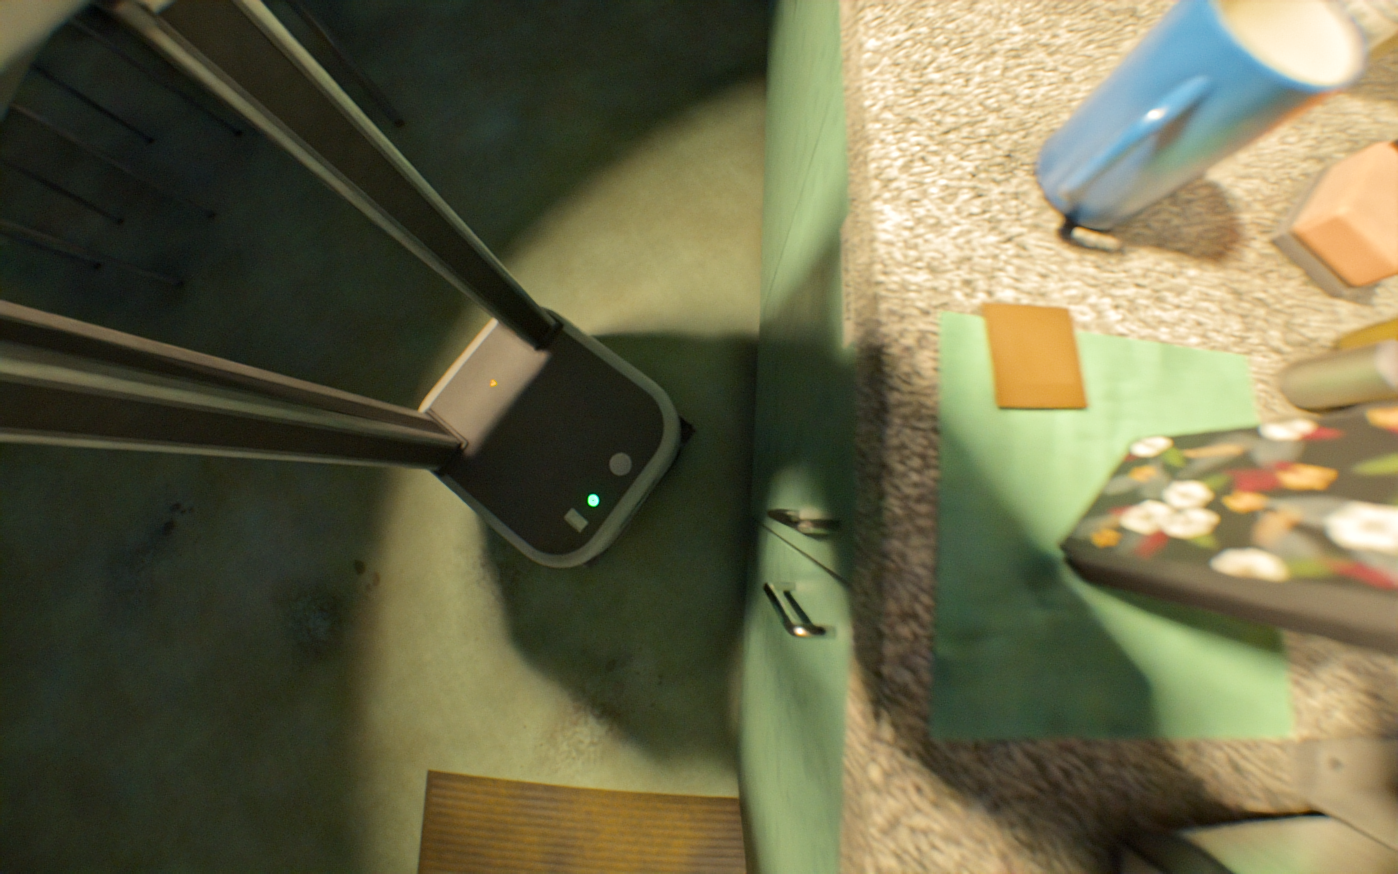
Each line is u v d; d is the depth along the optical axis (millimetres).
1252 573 106
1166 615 175
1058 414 192
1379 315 211
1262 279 213
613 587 1018
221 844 867
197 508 1019
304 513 1027
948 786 161
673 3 1393
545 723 951
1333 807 149
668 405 844
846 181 322
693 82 1319
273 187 1214
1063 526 182
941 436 189
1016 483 185
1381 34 209
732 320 1155
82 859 845
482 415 826
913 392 193
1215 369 200
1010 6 247
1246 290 211
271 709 932
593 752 942
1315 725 167
